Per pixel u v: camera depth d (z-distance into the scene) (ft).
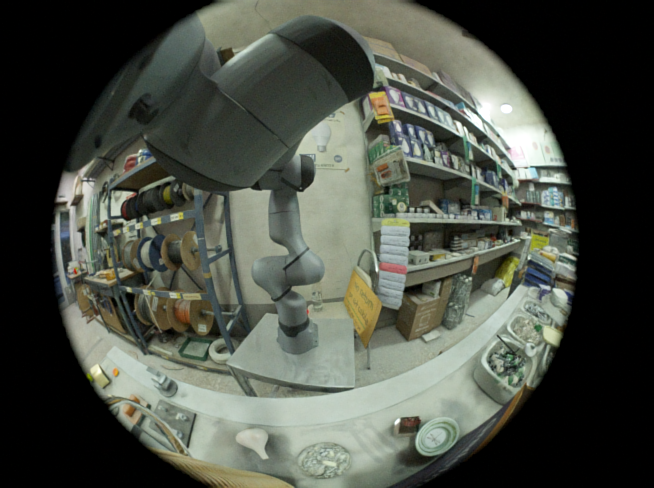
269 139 0.282
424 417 0.448
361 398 0.768
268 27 1.636
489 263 5.635
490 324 0.972
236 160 0.280
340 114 3.680
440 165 3.061
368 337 2.492
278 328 1.940
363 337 2.662
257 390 2.700
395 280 3.014
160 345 2.958
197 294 2.540
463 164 3.171
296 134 0.318
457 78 2.573
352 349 1.798
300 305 1.757
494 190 3.813
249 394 1.593
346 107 3.654
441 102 2.791
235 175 0.311
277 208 1.632
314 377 1.393
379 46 2.166
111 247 1.976
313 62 0.165
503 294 4.211
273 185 1.462
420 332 3.996
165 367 2.437
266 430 0.517
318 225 4.152
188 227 3.703
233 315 3.373
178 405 0.462
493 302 4.111
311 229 4.147
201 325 3.098
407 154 2.923
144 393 0.347
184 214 2.285
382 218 3.649
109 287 1.892
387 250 3.051
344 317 3.558
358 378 3.054
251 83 0.173
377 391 0.802
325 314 3.750
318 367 1.542
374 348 4.058
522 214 4.232
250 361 1.591
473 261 3.765
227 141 0.238
